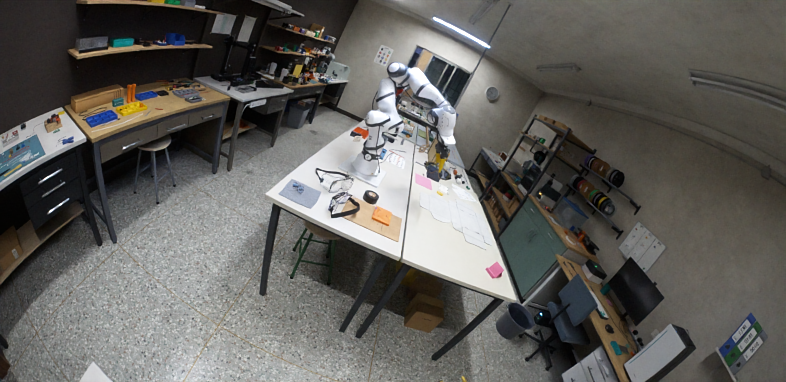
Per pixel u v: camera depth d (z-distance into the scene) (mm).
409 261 1089
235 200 1887
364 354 1349
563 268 1953
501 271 1256
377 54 5001
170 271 1075
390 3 4430
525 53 3492
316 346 1254
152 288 914
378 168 1753
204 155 1915
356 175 1513
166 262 1097
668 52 997
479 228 1703
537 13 1970
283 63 3231
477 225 1730
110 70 798
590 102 3284
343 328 1399
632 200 1909
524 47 3242
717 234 961
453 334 1780
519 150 5221
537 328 2217
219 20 1657
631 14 1001
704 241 1078
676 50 900
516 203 3580
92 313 514
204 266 1262
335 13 3952
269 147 2883
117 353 502
